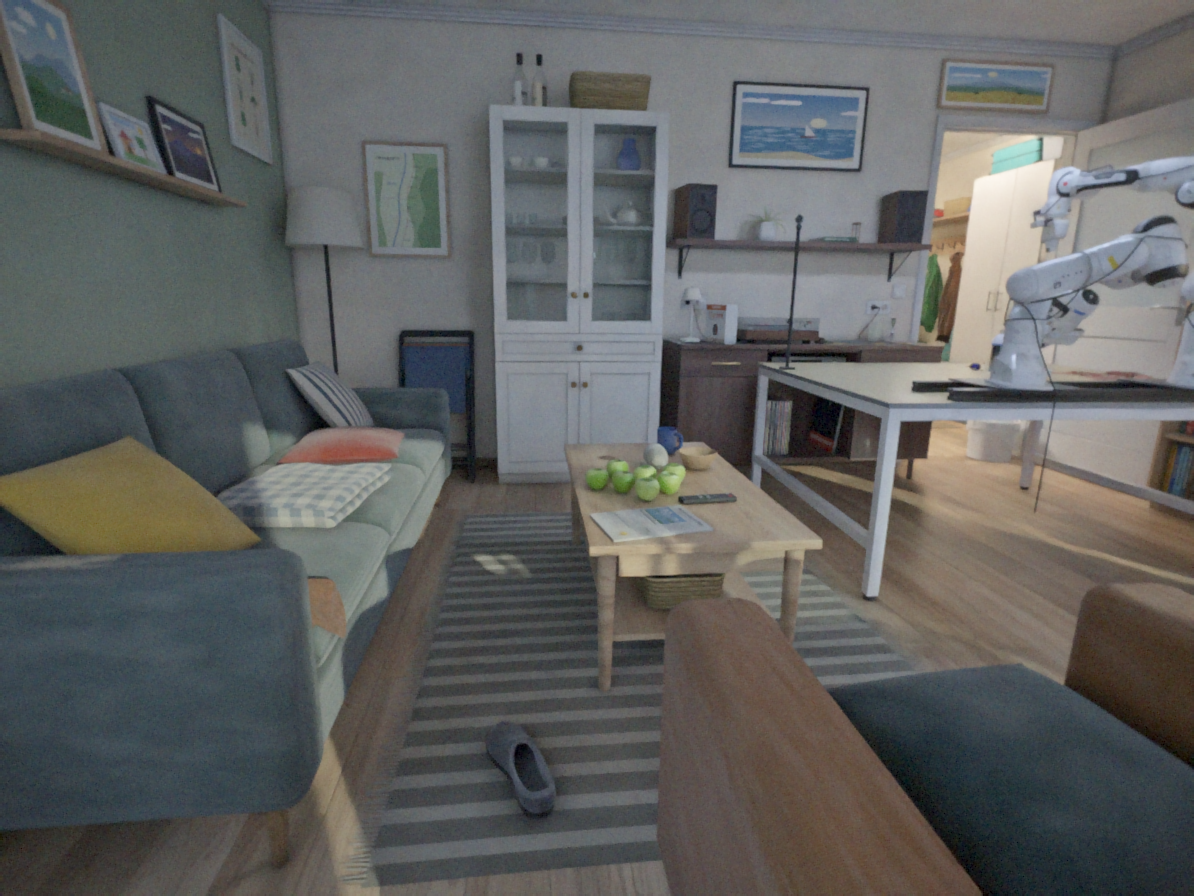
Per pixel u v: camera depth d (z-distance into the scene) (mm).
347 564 1419
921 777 678
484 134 3359
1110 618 928
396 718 1528
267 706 991
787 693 683
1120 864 568
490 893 1081
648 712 1553
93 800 995
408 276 3485
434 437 2735
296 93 3223
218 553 1037
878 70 3492
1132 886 558
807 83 3469
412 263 3471
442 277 3505
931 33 3414
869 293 3780
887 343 3530
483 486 3424
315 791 1300
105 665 946
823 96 3484
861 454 3514
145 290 2095
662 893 1085
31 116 1550
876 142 3581
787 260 3683
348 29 3182
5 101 1540
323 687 1207
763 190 3577
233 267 2725
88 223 1826
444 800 1274
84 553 1106
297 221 2976
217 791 1014
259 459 2093
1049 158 4486
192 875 1109
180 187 2158
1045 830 593
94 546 1114
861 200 3647
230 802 1021
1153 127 3242
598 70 3345
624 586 1906
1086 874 560
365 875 1110
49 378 1671
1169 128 3168
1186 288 2089
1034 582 2319
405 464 2257
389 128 3305
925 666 1772
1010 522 2952
